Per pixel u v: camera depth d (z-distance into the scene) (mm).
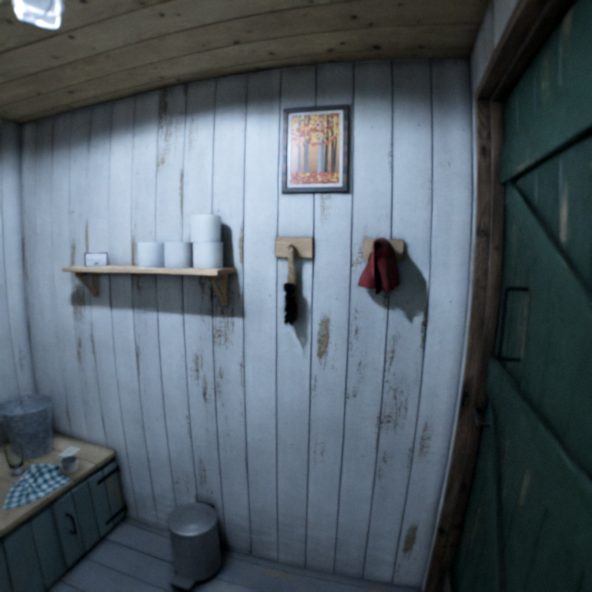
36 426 1538
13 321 1691
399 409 1302
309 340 1354
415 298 1234
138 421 1637
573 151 553
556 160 628
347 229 1261
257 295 1383
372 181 1215
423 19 881
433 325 1230
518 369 838
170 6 836
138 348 1571
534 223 724
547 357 668
